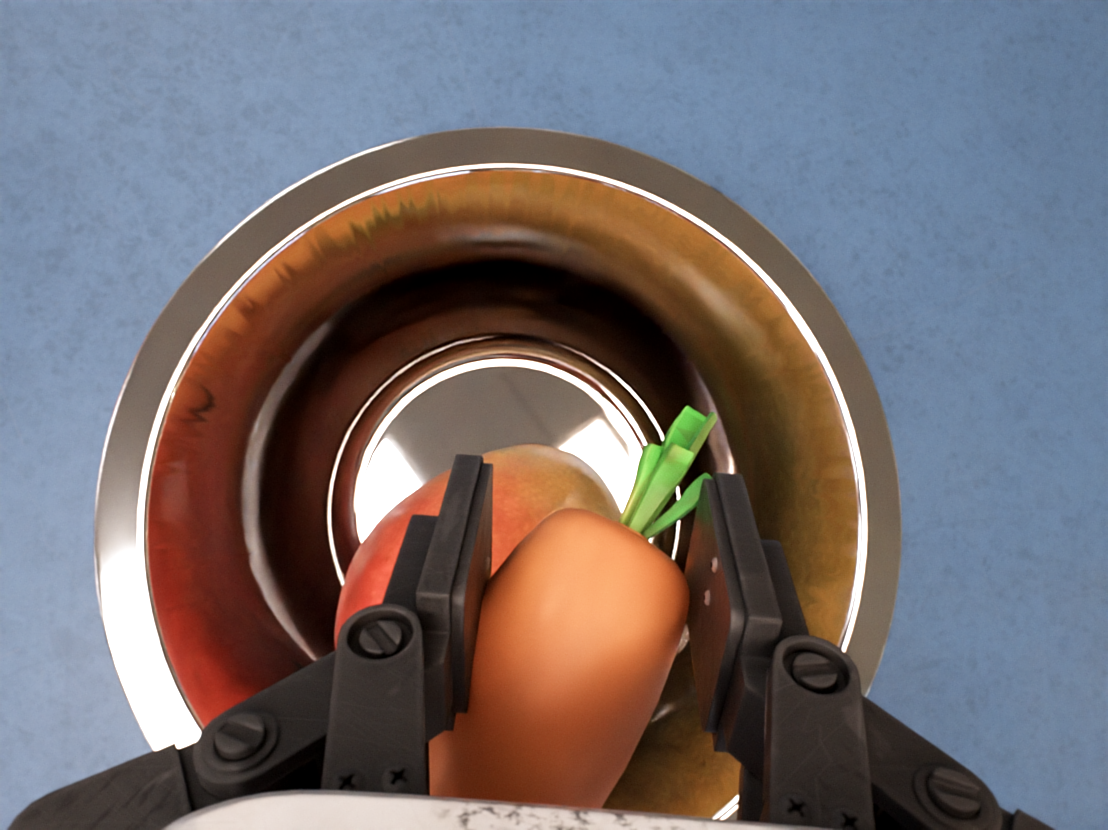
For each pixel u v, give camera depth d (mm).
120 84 391
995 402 428
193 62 397
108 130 388
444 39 413
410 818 79
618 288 346
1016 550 420
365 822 79
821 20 440
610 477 399
